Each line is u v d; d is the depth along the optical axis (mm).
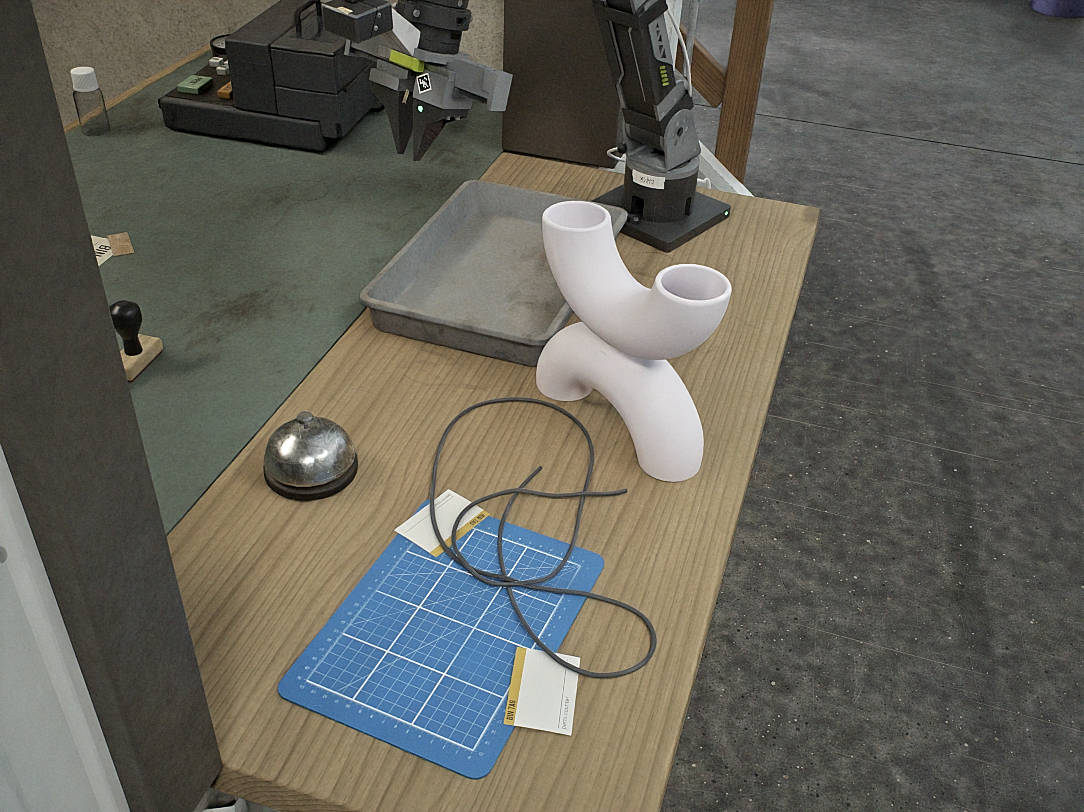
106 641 576
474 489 984
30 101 438
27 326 465
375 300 1149
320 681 806
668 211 1366
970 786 1842
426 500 966
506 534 936
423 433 1045
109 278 1248
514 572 901
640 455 1003
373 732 772
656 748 774
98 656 581
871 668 2033
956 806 1810
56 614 564
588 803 737
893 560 2261
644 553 928
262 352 1143
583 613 871
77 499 525
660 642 851
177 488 971
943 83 4462
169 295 1224
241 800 803
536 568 905
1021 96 4375
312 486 960
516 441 1041
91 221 1352
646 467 1004
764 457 2512
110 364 526
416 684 807
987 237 3411
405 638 841
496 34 1699
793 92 4327
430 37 949
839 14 5132
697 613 876
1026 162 3870
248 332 1171
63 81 2028
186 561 901
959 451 2557
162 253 1297
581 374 1028
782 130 4023
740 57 2917
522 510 965
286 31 1488
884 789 1830
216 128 1543
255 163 1500
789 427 2606
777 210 1446
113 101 1649
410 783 744
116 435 543
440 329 1146
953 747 1902
